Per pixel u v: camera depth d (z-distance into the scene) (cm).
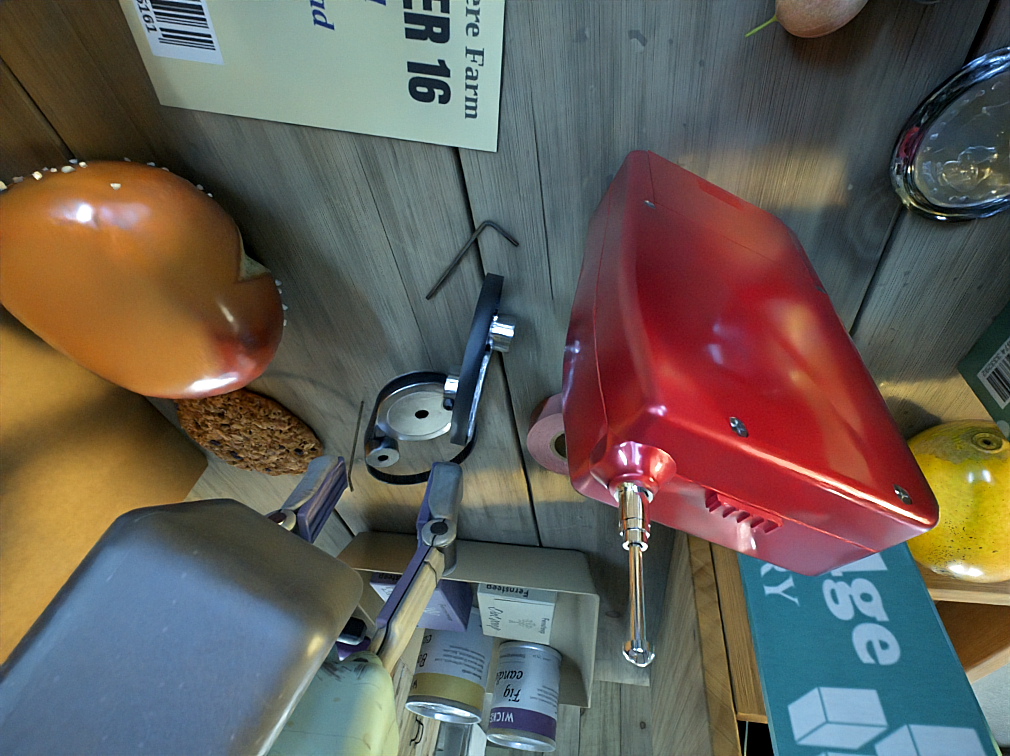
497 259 18.9
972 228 15.6
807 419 8.9
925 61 12.8
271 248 20.1
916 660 11.9
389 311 21.6
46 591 23.6
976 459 17.7
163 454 29.8
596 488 9.1
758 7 12.6
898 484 8.7
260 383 26.6
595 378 9.4
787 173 15.2
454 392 20.3
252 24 14.3
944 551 19.2
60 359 24.6
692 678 24.3
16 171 19.3
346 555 34.8
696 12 12.8
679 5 12.8
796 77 13.5
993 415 17.4
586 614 39.1
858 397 10.3
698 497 8.8
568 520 32.0
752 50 13.2
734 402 8.3
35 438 23.5
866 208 15.6
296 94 15.6
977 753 10.5
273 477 33.7
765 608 13.9
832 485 8.1
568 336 11.9
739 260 12.5
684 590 27.0
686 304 9.9
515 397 24.4
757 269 12.6
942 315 17.9
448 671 40.6
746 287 11.6
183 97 16.1
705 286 10.7
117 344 17.6
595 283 11.5
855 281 17.4
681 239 11.9
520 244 18.3
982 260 16.3
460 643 42.2
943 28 12.3
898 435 9.9
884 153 14.5
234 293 16.8
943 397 20.5
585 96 14.5
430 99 15.1
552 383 23.3
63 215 14.4
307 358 24.6
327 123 16.1
